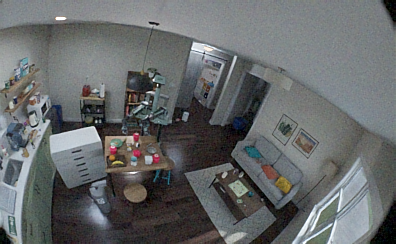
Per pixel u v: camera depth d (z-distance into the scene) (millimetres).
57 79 2188
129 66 2952
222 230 1732
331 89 695
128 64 2917
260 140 3323
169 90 3741
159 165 1831
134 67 3019
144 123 2048
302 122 2585
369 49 73
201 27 870
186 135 3975
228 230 1741
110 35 2383
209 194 2404
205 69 6927
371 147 611
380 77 83
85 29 2028
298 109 2689
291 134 2811
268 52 845
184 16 640
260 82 6686
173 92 3825
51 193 1117
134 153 1773
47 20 801
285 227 1762
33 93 1440
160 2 441
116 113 3381
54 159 1162
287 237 1209
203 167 3044
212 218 1932
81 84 2582
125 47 2683
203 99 6298
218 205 2206
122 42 2592
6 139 603
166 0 404
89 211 1355
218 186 2459
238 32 637
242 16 367
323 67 399
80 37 2060
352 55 145
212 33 1006
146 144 2118
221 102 4635
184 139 3785
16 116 905
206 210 2065
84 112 2570
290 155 2784
